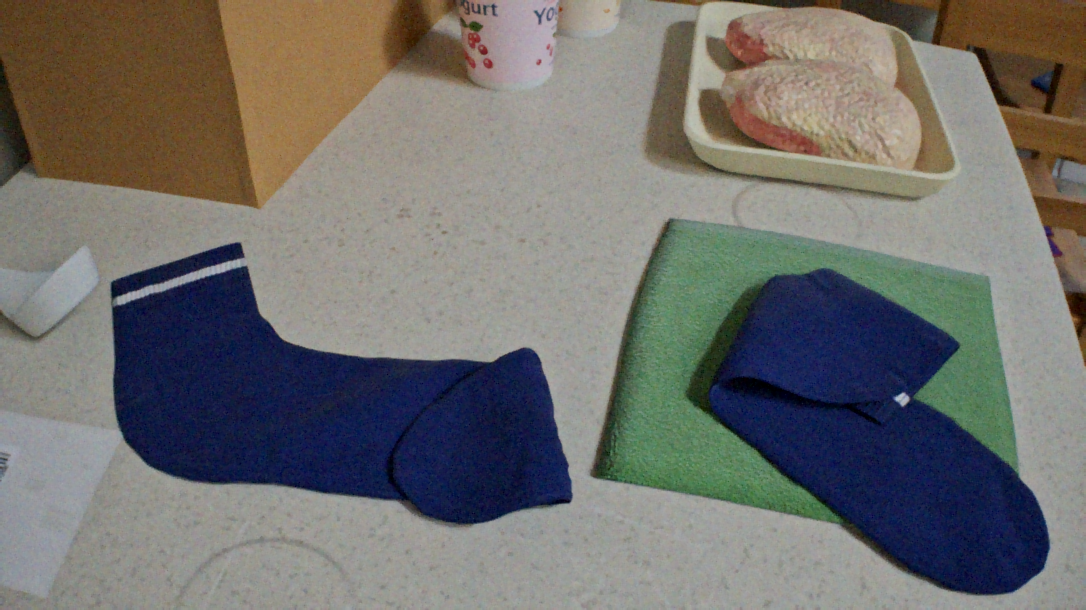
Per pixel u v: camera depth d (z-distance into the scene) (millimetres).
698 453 312
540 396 318
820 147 442
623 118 498
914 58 527
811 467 303
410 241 412
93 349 358
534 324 368
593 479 307
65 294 340
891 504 288
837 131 435
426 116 503
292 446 311
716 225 415
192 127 413
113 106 417
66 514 290
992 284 386
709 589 272
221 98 396
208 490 302
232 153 417
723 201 435
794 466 303
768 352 331
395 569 279
